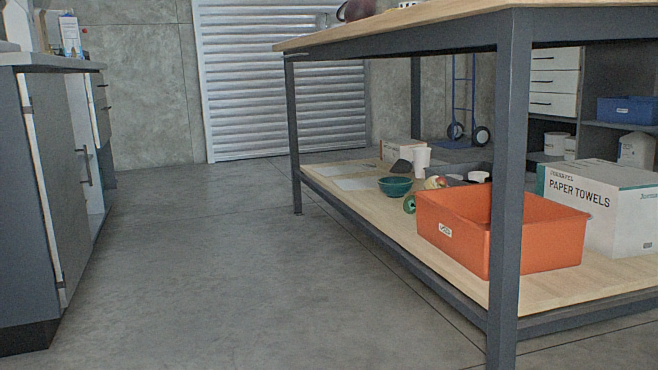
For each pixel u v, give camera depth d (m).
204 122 4.390
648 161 2.880
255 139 4.574
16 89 1.352
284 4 4.431
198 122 4.458
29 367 1.435
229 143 4.514
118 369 1.405
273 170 4.047
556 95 3.162
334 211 2.831
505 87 0.908
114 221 2.836
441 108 5.176
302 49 2.273
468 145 4.750
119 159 4.321
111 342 1.549
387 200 1.968
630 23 0.955
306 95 4.645
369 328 1.561
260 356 1.437
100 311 1.757
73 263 1.676
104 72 4.139
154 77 4.265
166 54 4.255
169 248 2.357
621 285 1.166
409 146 2.567
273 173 3.931
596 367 1.314
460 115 5.263
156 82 4.279
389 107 4.994
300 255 2.193
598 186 1.327
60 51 2.924
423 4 1.065
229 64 4.381
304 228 2.557
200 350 1.482
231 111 4.461
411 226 1.643
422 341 1.475
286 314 1.674
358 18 2.193
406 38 1.276
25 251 1.445
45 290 1.485
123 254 2.306
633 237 1.304
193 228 2.642
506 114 0.914
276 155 4.654
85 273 2.104
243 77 4.438
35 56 1.391
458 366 1.346
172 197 3.321
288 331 1.566
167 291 1.893
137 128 4.312
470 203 1.599
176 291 1.890
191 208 3.032
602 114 2.944
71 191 1.773
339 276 1.956
